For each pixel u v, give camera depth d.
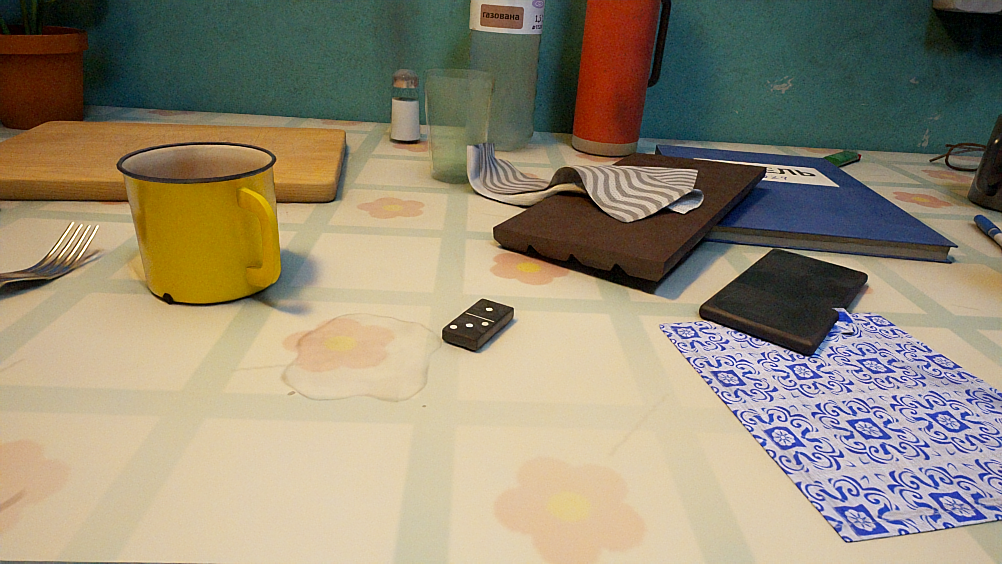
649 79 0.821
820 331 0.382
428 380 0.327
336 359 0.340
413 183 0.639
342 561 0.224
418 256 0.472
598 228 0.480
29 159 0.559
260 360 0.334
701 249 0.524
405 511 0.246
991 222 0.606
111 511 0.237
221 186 0.355
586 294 0.432
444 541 0.234
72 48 0.714
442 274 0.446
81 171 0.538
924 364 0.374
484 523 0.243
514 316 0.397
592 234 0.468
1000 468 0.293
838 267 0.480
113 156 0.584
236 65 0.866
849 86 0.905
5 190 0.515
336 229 0.511
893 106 0.920
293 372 0.326
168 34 0.846
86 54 0.853
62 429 0.276
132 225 0.490
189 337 0.350
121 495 0.244
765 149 0.895
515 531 0.241
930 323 0.426
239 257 0.379
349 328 0.370
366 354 0.346
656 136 0.927
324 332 0.364
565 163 0.752
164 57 0.858
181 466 0.261
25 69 0.691
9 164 0.542
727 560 0.235
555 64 0.878
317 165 0.602
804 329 0.382
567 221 0.496
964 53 0.890
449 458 0.275
